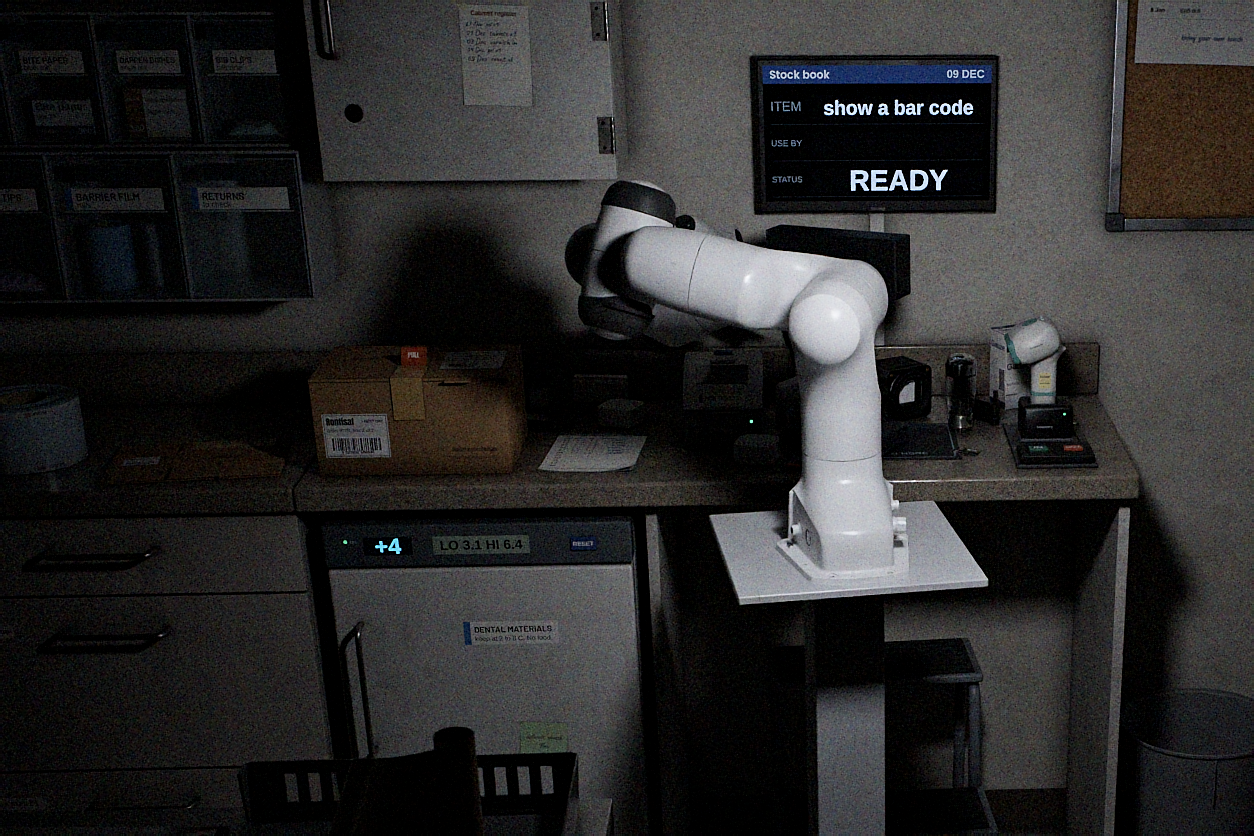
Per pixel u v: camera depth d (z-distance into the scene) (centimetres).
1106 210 343.4
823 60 324.4
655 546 315.5
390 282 341.8
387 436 307.9
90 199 314.7
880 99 327.4
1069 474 312.6
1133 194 342.2
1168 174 341.2
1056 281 349.0
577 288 344.2
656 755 354.7
